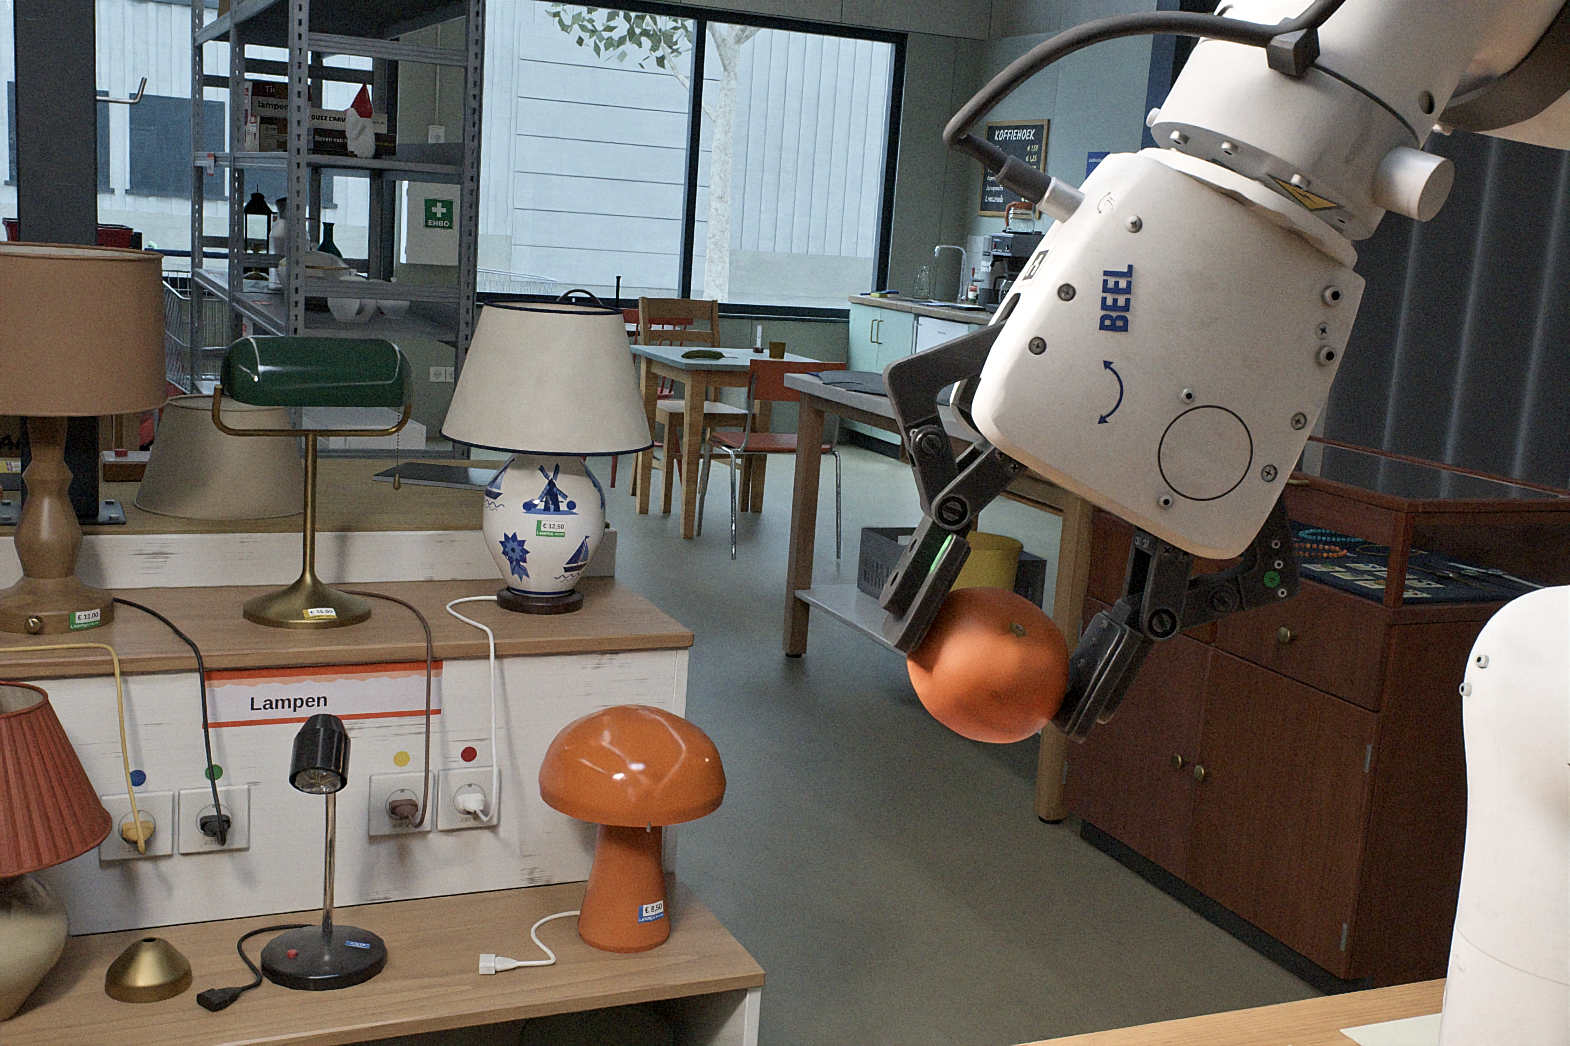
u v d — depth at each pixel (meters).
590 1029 2.367
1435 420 5.611
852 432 10.270
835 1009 2.956
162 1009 1.938
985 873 3.621
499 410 2.275
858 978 3.081
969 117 0.510
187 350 8.734
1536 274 5.254
